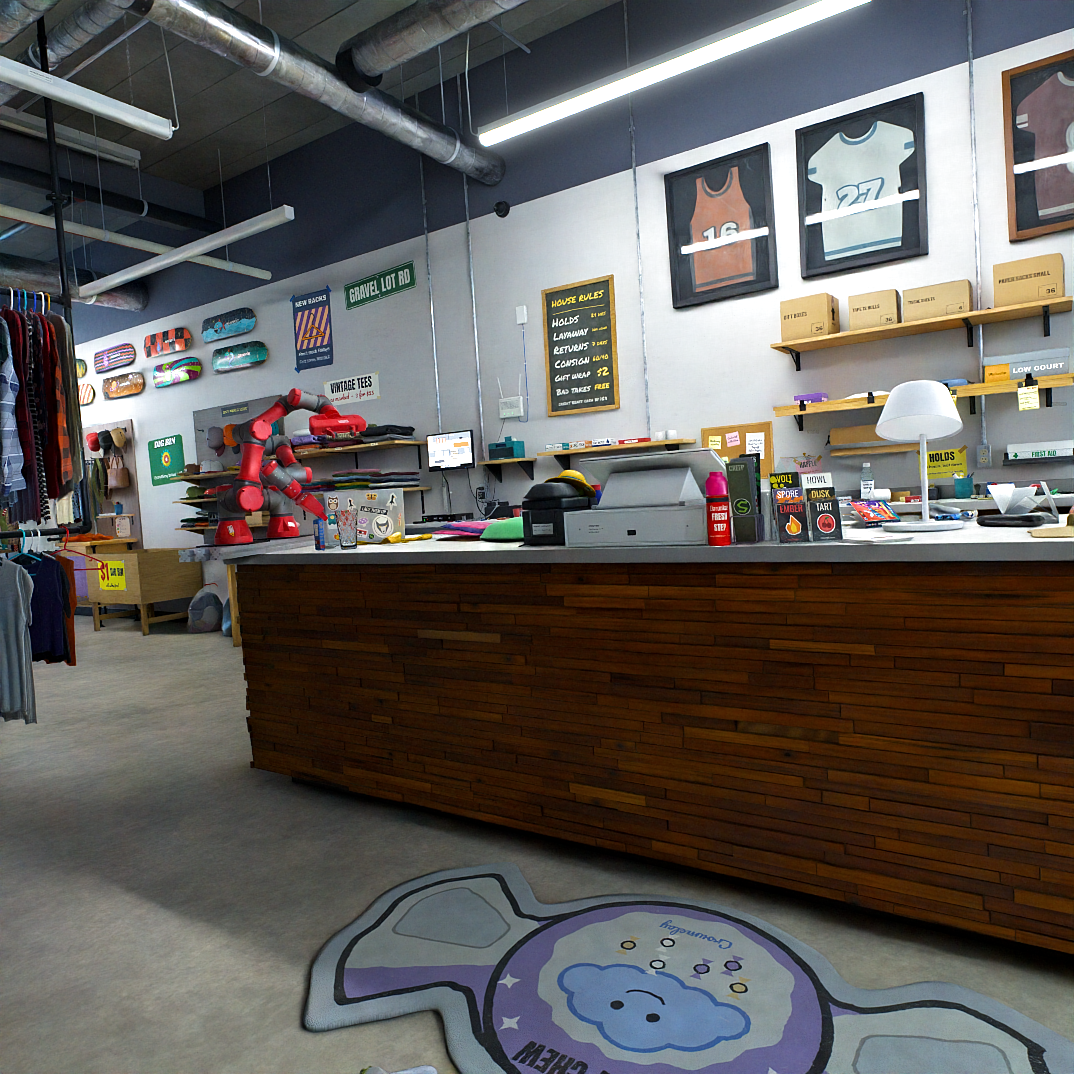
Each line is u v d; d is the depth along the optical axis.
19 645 3.366
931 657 1.630
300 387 6.565
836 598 1.732
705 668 1.911
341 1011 1.605
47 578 3.491
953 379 3.700
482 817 2.344
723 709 1.894
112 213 7.470
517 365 5.330
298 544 3.111
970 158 3.775
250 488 2.652
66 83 3.177
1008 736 1.568
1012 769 1.569
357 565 2.564
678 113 4.565
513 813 2.286
